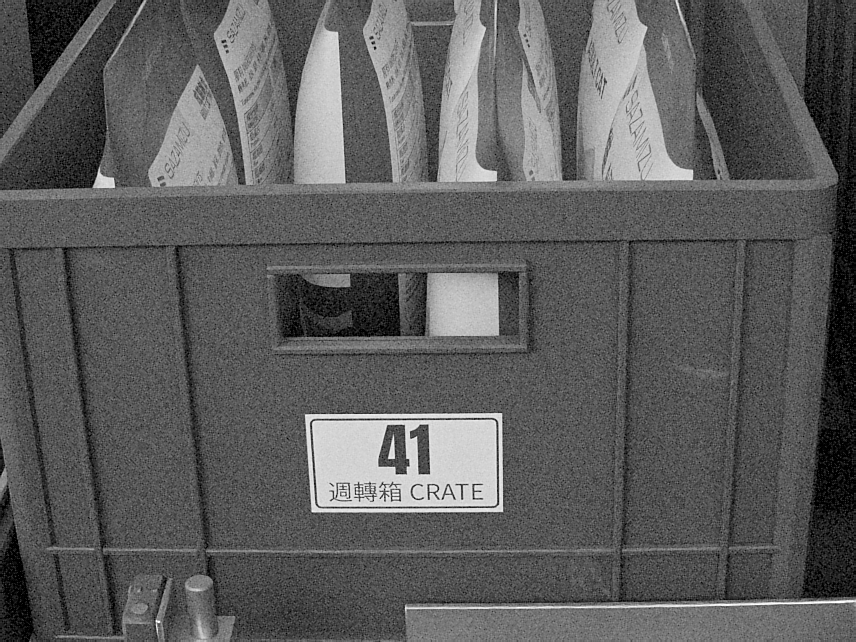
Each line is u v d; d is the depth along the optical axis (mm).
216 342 789
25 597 865
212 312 783
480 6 1007
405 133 1033
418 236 756
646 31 939
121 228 759
